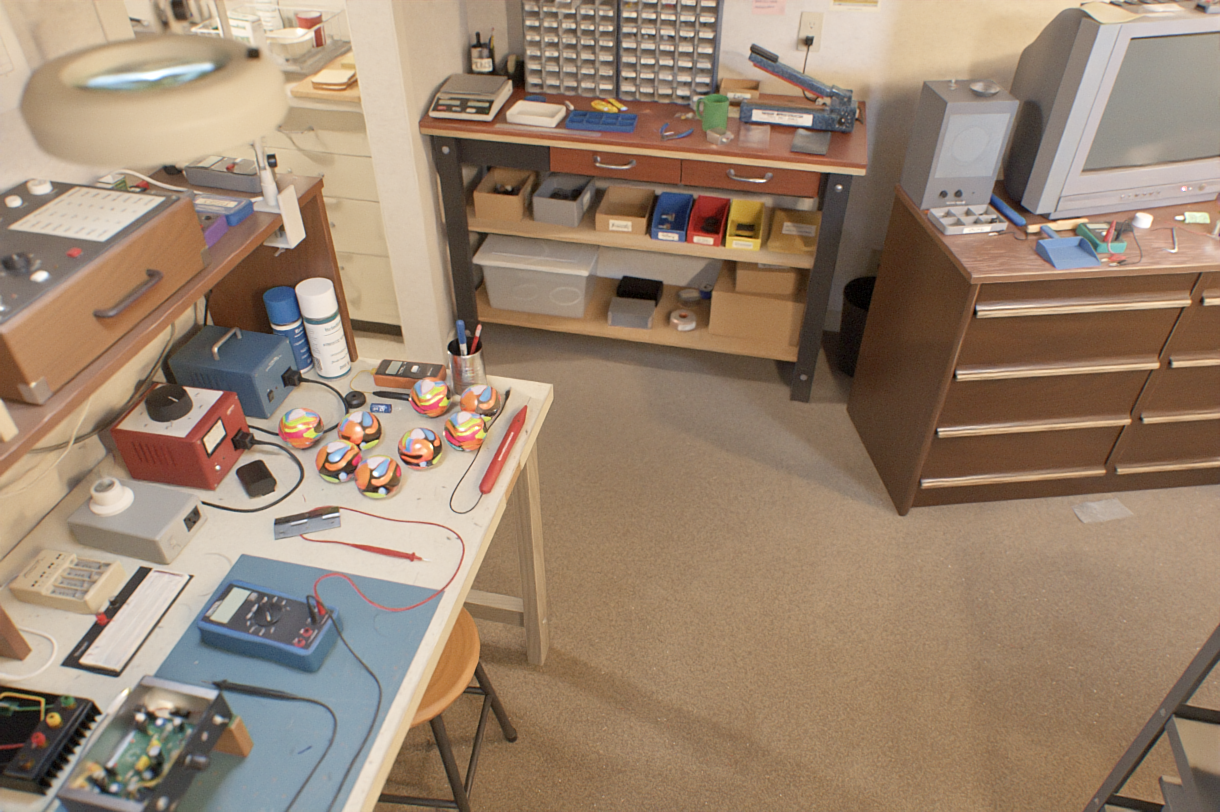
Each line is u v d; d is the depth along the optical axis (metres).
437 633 1.213
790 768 1.903
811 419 2.838
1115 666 2.113
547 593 2.273
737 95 2.652
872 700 2.035
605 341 3.177
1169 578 2.328
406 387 1.639
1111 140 2.097
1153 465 2.491
